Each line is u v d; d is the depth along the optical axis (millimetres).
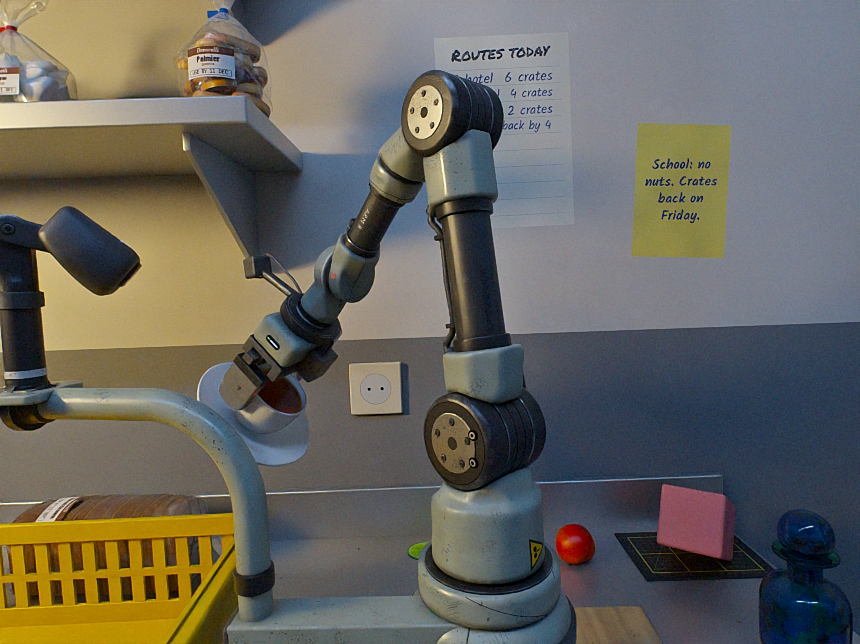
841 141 864
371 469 892
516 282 873
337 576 764
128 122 583
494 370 409
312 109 847
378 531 877
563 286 874
